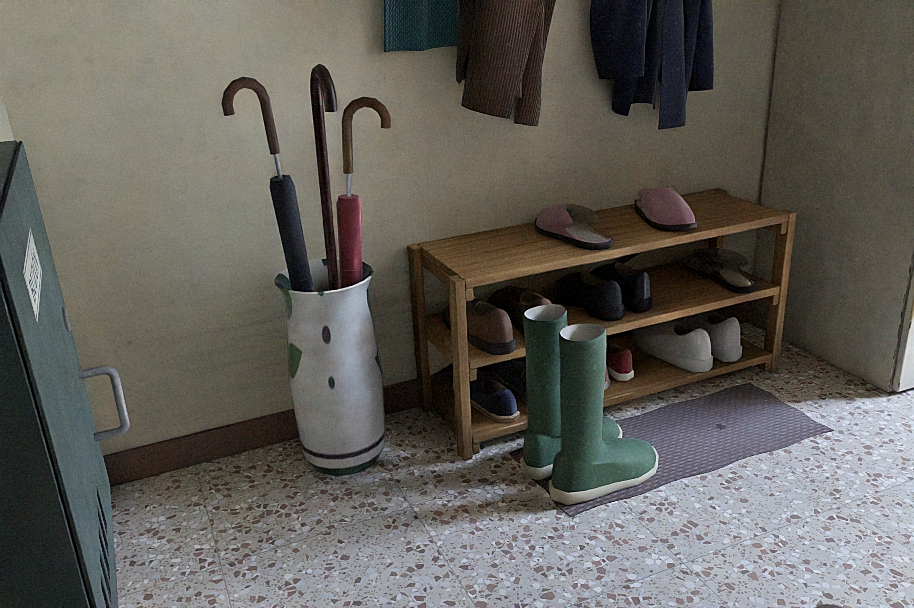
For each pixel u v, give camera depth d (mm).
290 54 1725
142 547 1674
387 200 1924
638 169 2185
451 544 1631
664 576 1522
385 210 1930
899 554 1553
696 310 2034
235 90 1514
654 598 1472
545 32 1929
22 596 508
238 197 1781
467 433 1873
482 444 1962
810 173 2188
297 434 2024
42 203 1632
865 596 1458
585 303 2010
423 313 2009
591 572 1540
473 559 1588
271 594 1528
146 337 1804
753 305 2485
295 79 1746
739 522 1655
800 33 2132
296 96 1759
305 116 1781
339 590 1528
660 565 1549
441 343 1957
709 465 1832
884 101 1947
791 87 2191
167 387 1861
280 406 1992
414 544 1637
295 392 1802
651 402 2107
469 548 1618
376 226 1935
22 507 489
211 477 1891
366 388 1796
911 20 1849
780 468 1818
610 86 2065
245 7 1660
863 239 2075
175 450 1908
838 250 2153
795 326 2345
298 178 1820
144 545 1679
